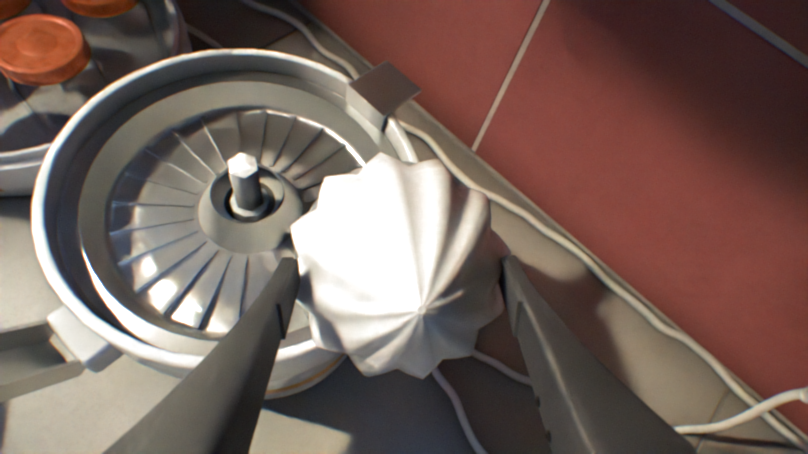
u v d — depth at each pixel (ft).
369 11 1.511
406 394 1.202
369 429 1.149
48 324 0.673
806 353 1.176
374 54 1.623
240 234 0.745
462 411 1.180
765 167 0.980
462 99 1.464
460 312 0.406
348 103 0.884
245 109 0.899
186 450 0.267
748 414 1.150
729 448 1.292
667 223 1.225
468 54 1.340
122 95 0.782
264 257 0.771
